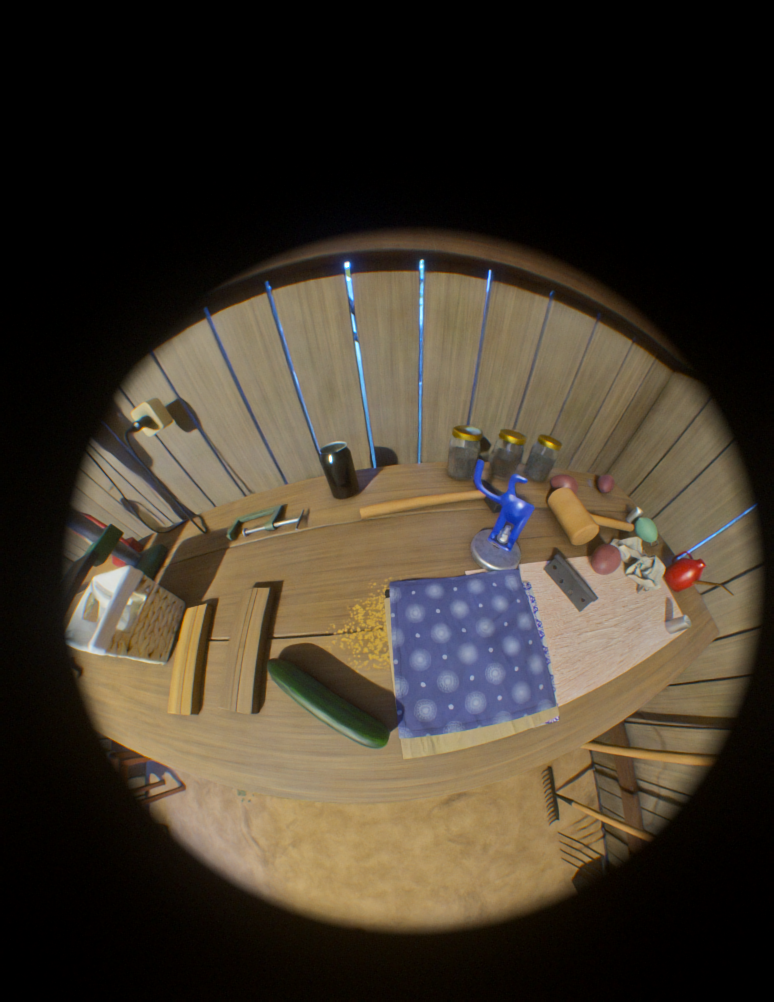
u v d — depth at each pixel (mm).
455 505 393
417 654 246
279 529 371
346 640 259
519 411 410
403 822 602
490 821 584
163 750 143
